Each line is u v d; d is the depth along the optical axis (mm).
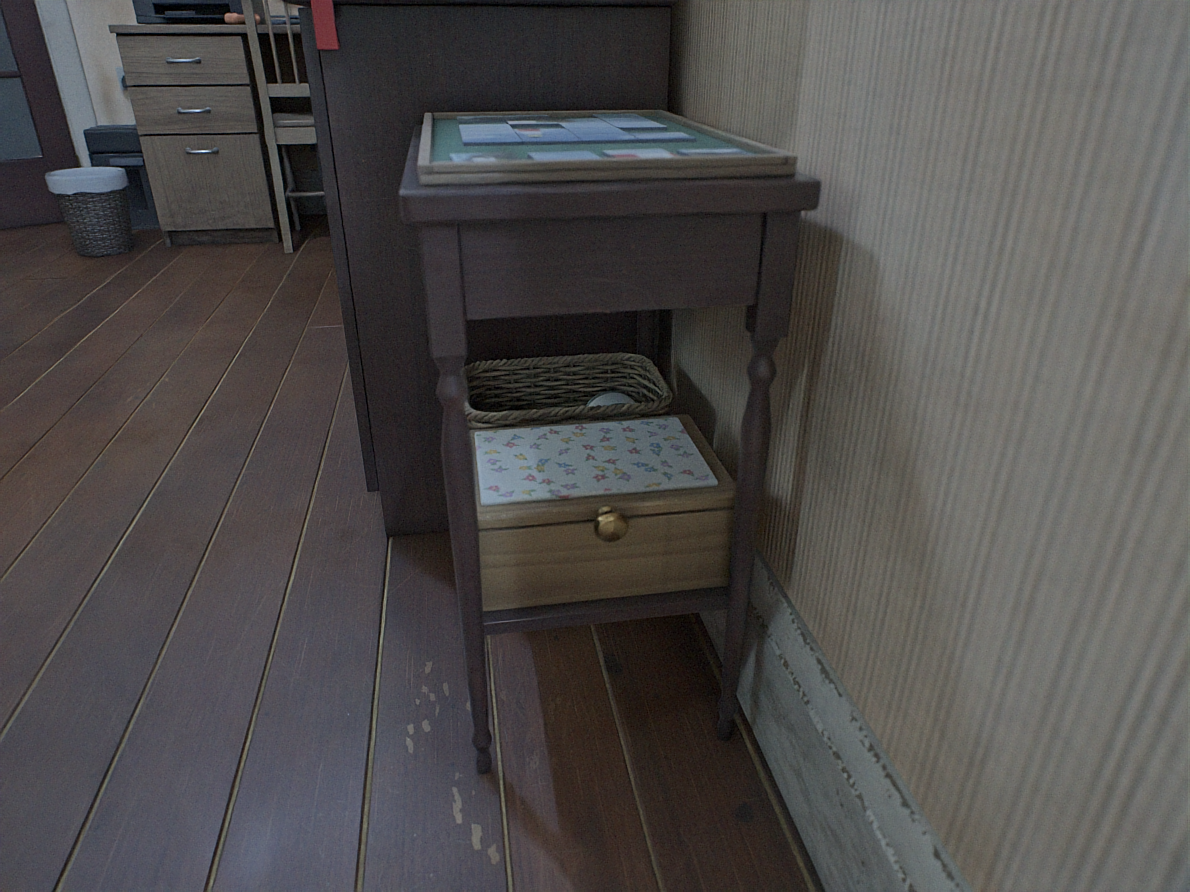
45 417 1722
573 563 817
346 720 962
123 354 2067
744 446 760
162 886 775
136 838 821
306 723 958
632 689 1008
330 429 1677
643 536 817
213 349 2096
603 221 642
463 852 808
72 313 2365
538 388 1151
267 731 947
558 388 1160
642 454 879
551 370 1147
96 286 2615
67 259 2930
